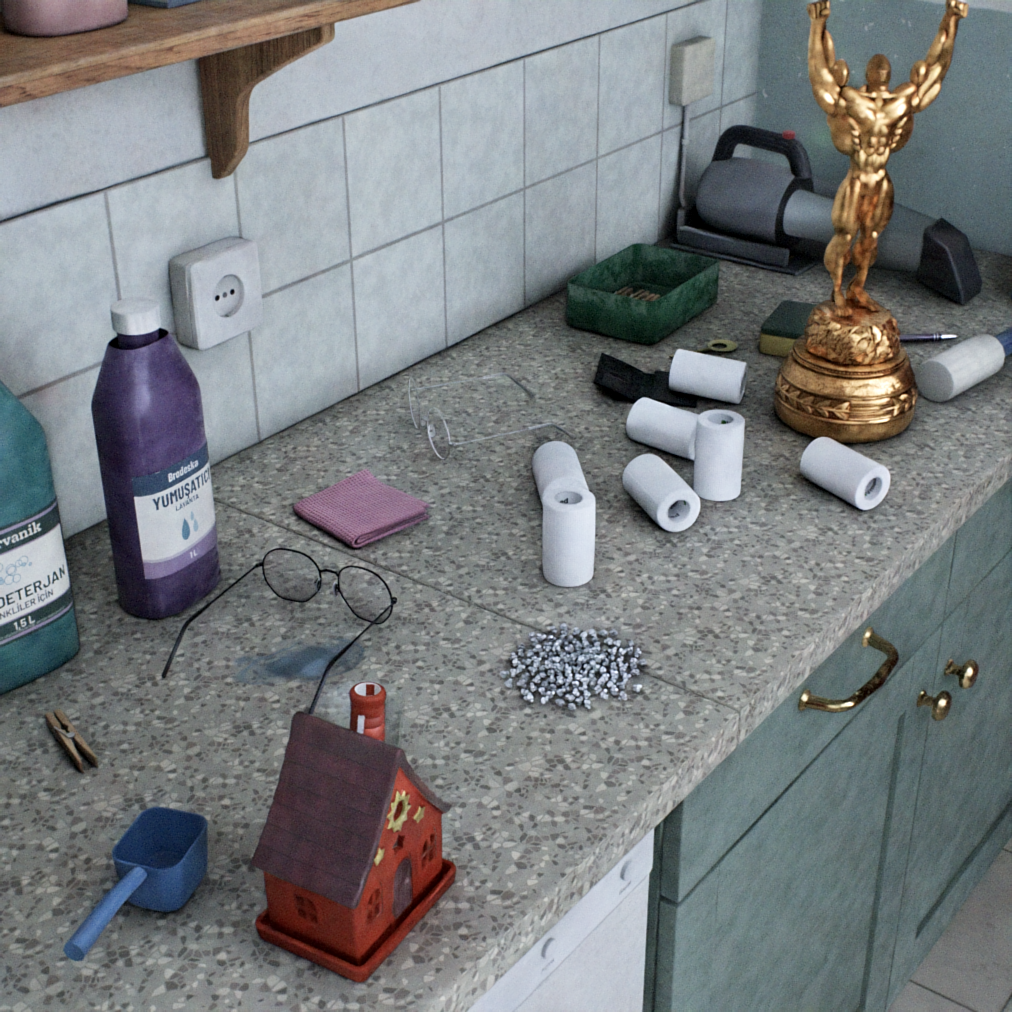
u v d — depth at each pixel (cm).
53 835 106.9
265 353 156.1
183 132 140.7
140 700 120.5
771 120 222.4
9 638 119.4
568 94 185.1
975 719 195.4
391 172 163.6
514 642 127.1
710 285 188.4
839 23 210.6
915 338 180.4
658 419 154.6
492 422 163.0
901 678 163.7
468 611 131.2
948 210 211.5
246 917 99.8
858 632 148.7
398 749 92.2
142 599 129.3
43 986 94.8
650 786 111.0
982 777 206.7
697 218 211.0
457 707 119.4
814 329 157.4
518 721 117.8
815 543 140.7
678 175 210.9
